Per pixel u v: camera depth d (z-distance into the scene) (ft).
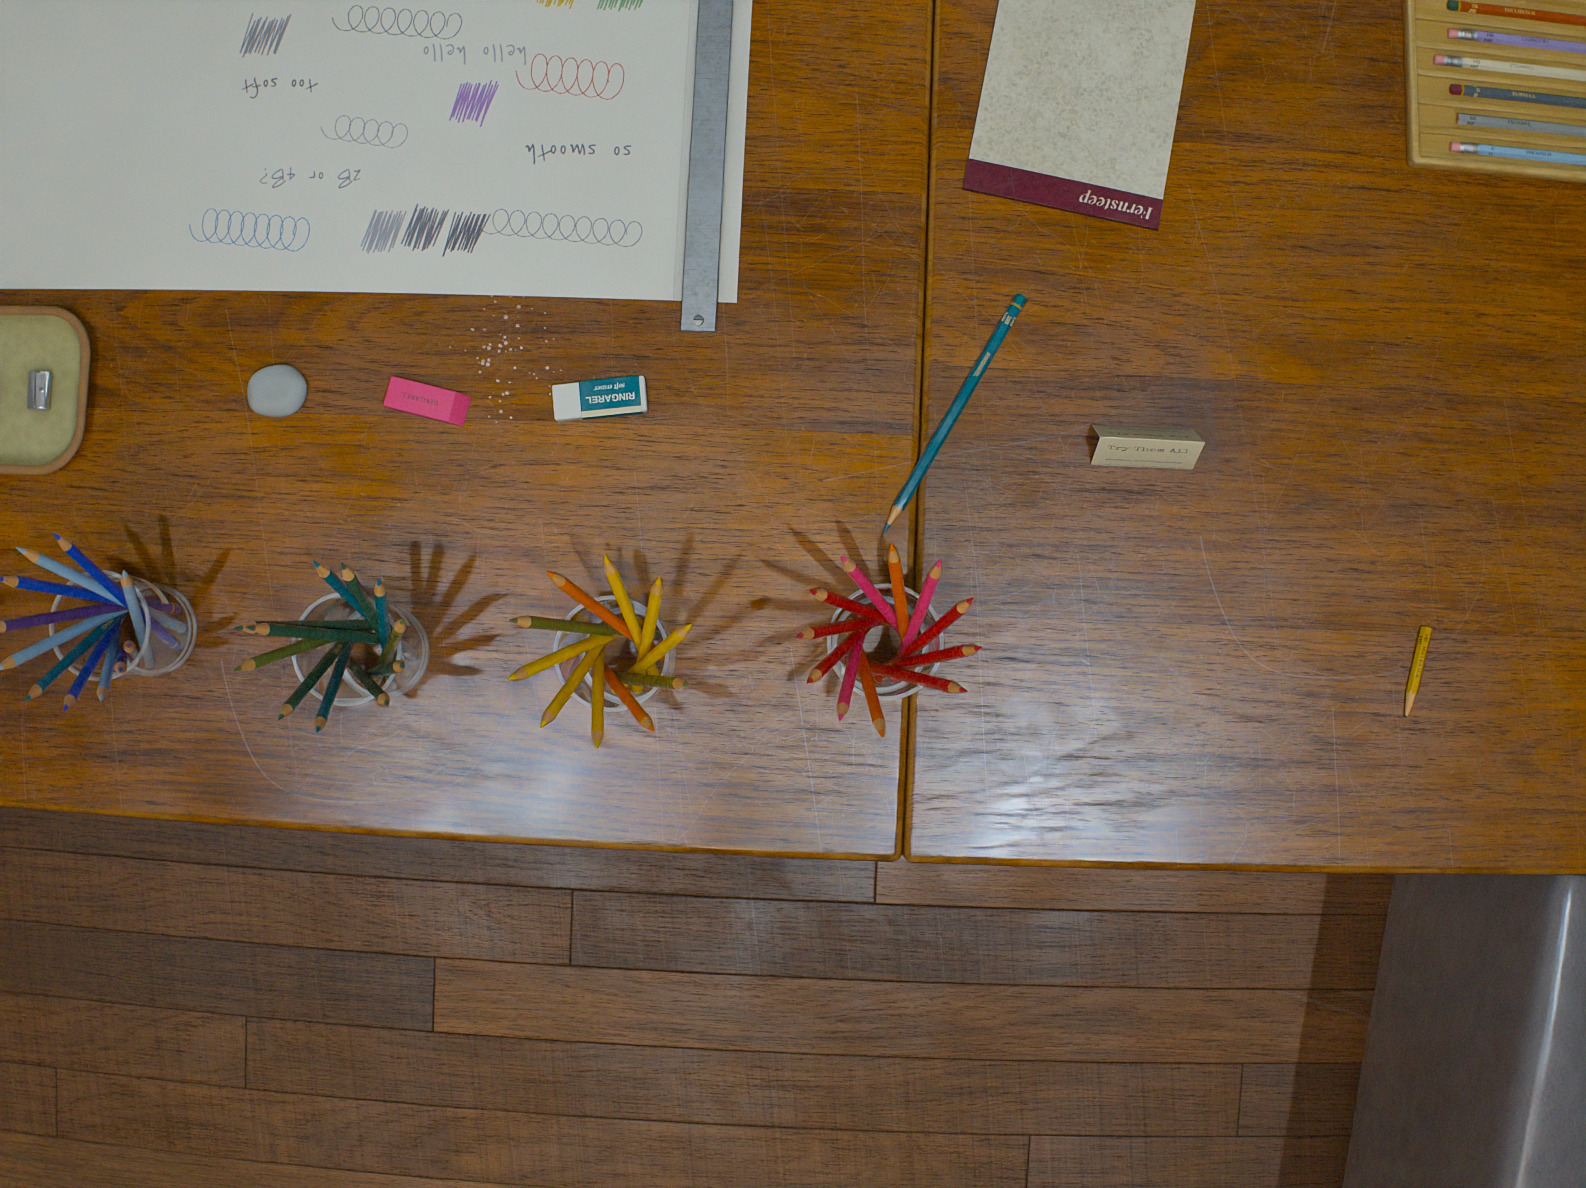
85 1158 6.914
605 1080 6.930
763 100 4.126
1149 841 4.038
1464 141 4.102
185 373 4.098
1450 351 4.093
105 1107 6.924
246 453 4.088
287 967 6.953
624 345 4.097
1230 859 4.035
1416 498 4.076
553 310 4.102
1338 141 4.119
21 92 4.131
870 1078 6.928
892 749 4.050
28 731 4.056
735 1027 6.939
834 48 4.132
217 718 4.057
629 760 4.050
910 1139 6.914
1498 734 4.047
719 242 4.091
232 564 4.075
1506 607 4.062
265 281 4.104
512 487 4.082
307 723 4.056
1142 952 6.949
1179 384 4.090
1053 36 4.113
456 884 6.969
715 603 4.067
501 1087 6.929
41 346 4.086
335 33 4.134
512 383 4.094
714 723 4.054
